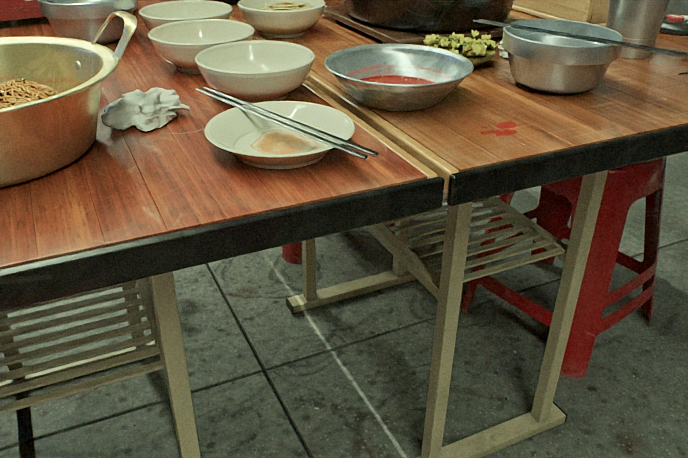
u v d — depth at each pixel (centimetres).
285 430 124.8
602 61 66.4
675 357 143.9
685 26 94.7
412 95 62.0
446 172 53.6
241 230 46.0
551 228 169.2
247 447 121.0
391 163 54.4
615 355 144.4
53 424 125.1
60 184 50.3
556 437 123.8
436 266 175.1
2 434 122.6
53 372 134.3
